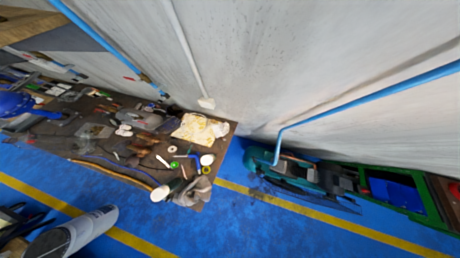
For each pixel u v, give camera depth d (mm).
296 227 1086
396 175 934
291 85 300
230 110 626
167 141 723
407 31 145
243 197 1212
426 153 461
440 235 1050
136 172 630
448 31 136
